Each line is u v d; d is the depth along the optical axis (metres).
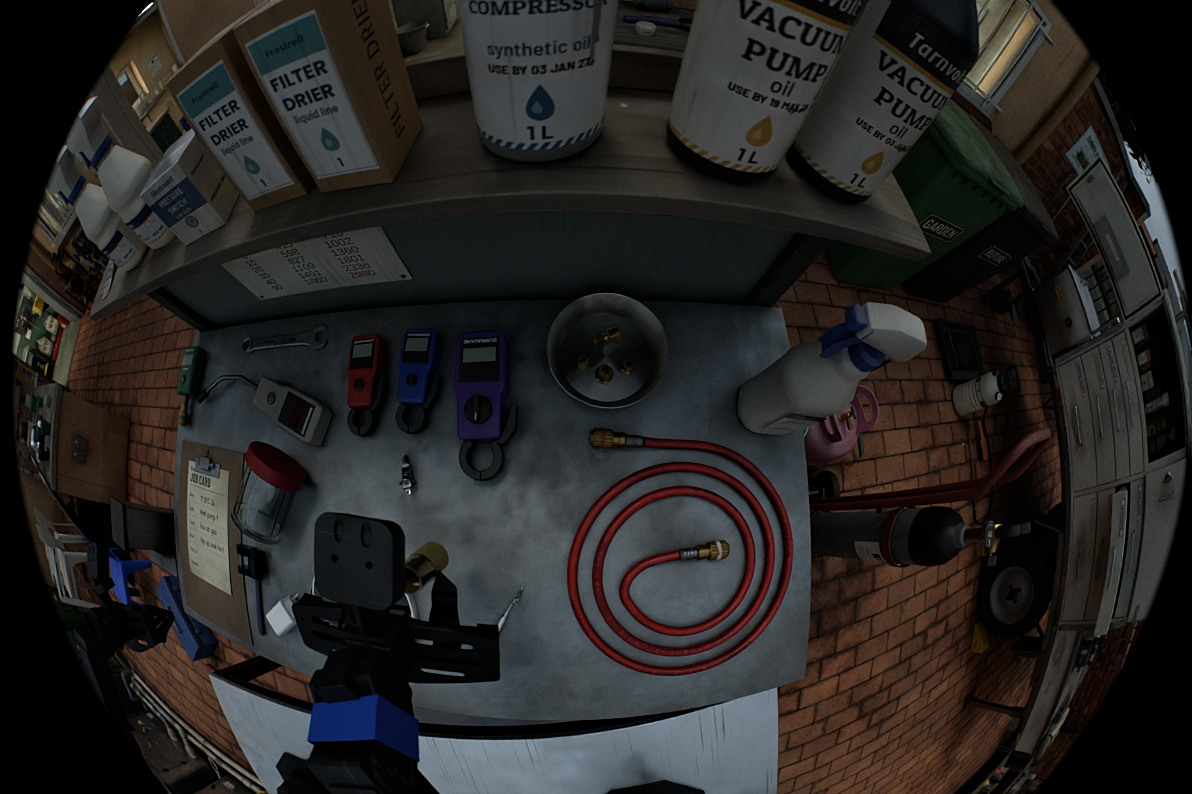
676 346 0.524
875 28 0.108
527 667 0.392
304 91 0.124
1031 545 0.945
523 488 0.457
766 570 0.440
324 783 0.072
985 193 0.771
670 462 0.480
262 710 0.311
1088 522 0.540
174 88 0.059
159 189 0.118
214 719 0.646
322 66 0.113
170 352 1.239
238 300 0.433
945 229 1.063
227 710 0.278
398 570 0.166
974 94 0.846
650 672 0.391
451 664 0.200
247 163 0.156
